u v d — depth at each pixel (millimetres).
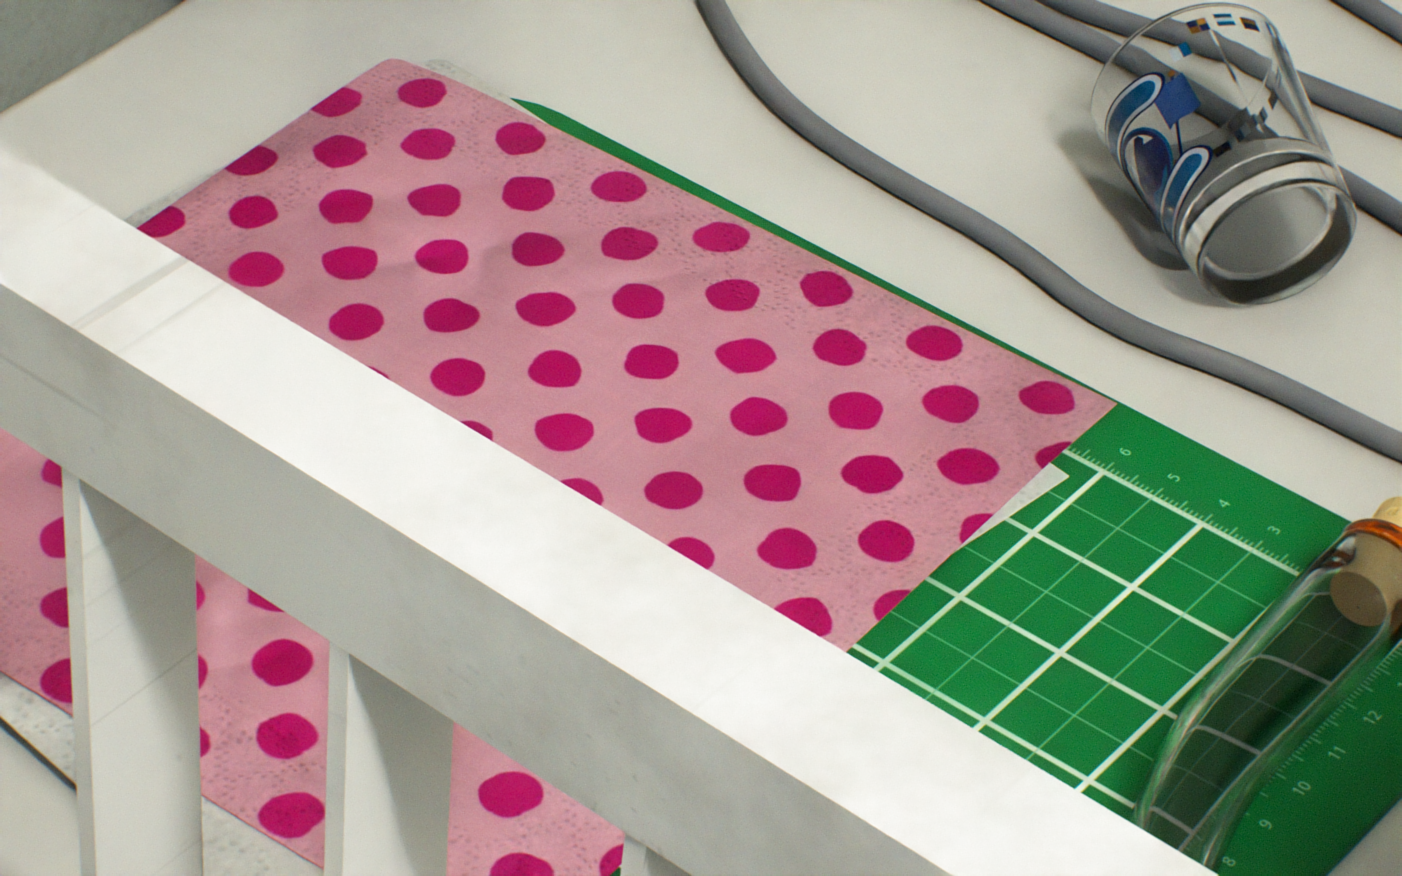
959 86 952
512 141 924
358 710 445
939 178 924
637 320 875
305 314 875
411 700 453
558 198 908
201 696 785
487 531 418
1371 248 906
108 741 485
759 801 398
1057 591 814
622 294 882
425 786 464
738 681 401
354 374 437
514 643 414
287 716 781
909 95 949
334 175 913
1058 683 793
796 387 858
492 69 955
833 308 879
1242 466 844
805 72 955
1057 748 780
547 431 846
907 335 872
